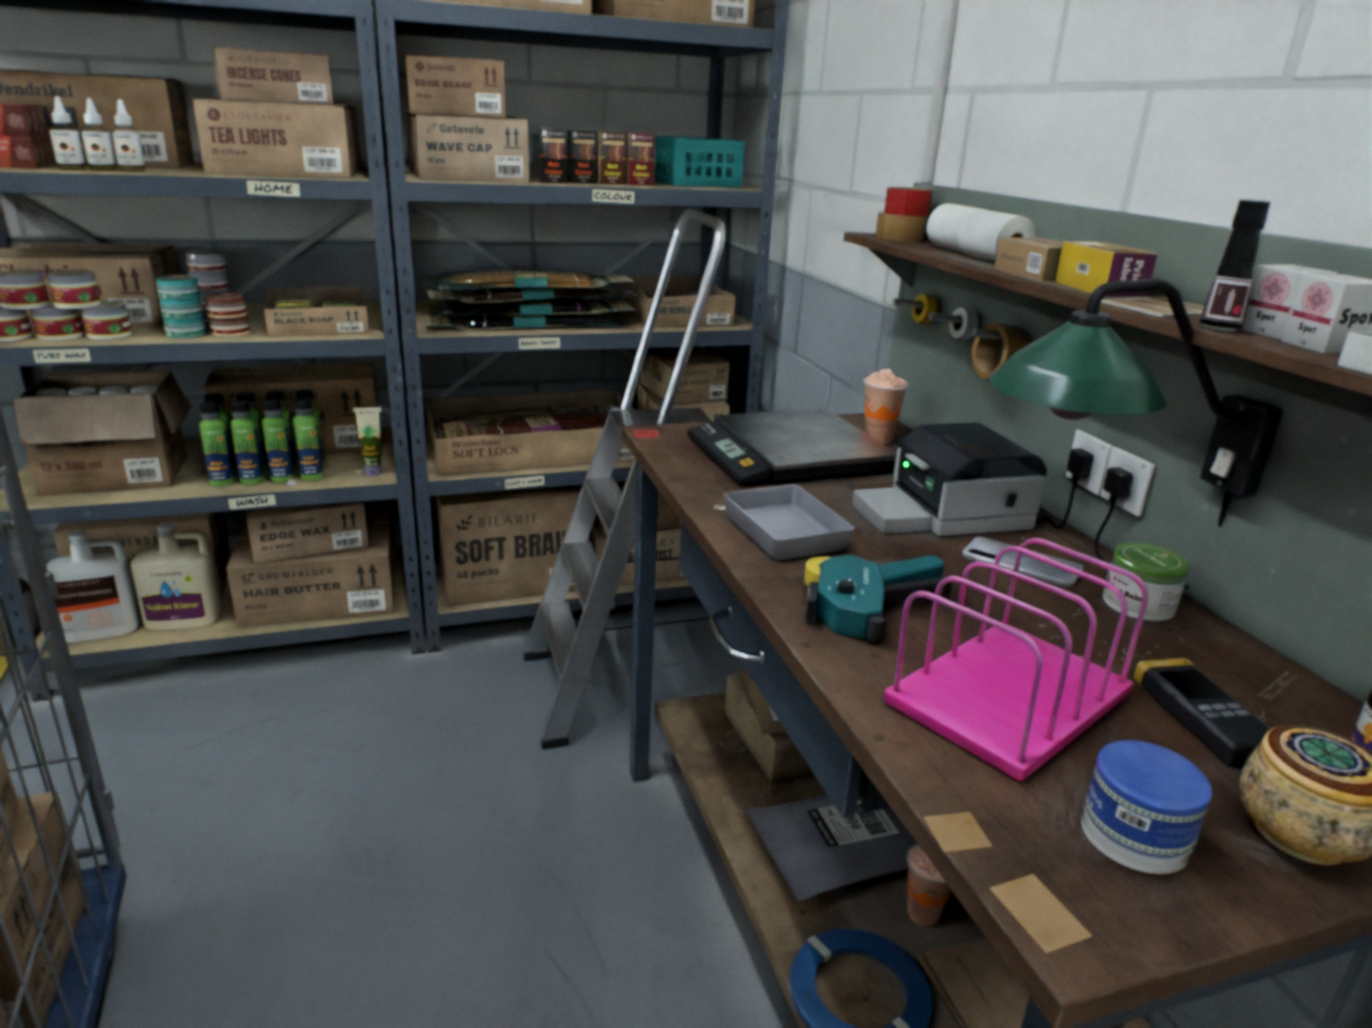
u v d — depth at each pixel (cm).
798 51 238.8
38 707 236.6
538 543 270.3
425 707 244.3
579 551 248.3
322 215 259.5
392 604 262.6
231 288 259.5
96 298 214.1
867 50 205.7
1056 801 88.5
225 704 241.4
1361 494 104.8
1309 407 109.9
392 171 215.4
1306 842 79.9
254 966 169.1
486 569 268.3
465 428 262.2
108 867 168.1
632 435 184.0
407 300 227.9
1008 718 97.6
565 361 298.2
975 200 168.7
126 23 228.8
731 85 280.2
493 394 295.2
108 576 238.7
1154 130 131.4
